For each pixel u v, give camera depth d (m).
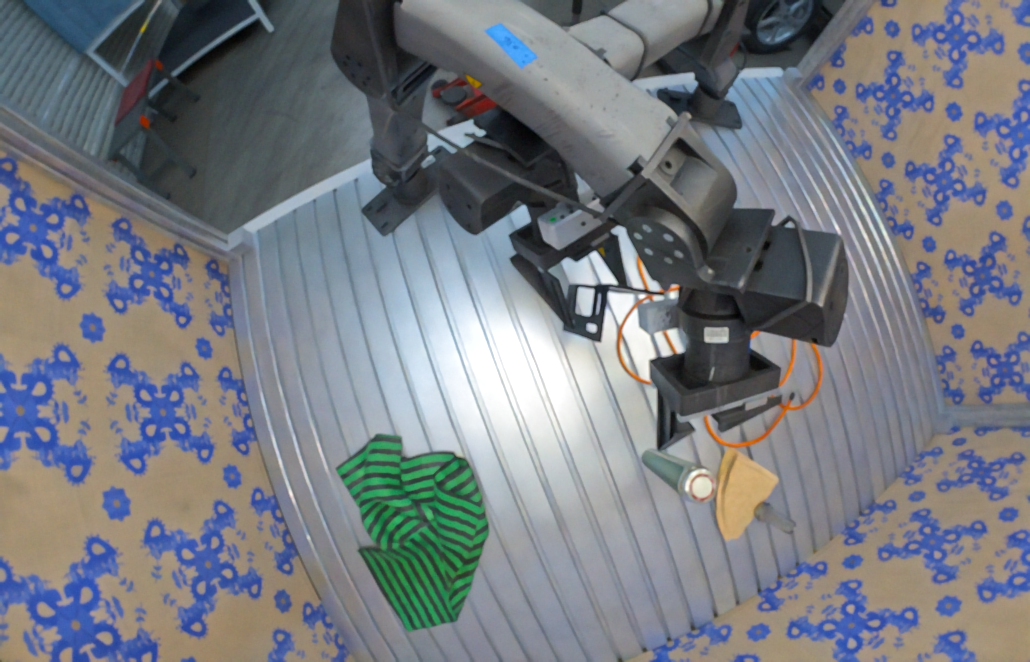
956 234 0.402
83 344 0.215
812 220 0.574
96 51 0.846
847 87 0.529
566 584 0.472
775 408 0.515
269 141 1.440
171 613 0.197
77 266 0.216
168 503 0.277
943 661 0.113
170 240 0.408
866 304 0.545
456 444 0.510
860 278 0.555
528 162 0.258
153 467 0.276
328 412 0.516
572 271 0.553
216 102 1.525
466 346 0.534
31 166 0.127
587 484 0.500
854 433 0.503
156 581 0.203
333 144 1.420
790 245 0.185
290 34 1.608
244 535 0.382
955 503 0.301
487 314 0.542
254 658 0.265
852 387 0.519
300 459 0.503
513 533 0.487
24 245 0.132
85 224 0.230
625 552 0.480
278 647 0.314
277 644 0.317
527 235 0.393
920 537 0.311
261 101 1.498
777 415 0.513
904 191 0.505
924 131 0.391
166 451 0.307
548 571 0.487
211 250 0.503
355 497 0.486
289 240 0.565
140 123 0.962
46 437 0.136
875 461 0.492
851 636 0.253
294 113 1.467
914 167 0.454
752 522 0.483
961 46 0.213
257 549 0.392
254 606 0.324
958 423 0.445
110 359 0.255
